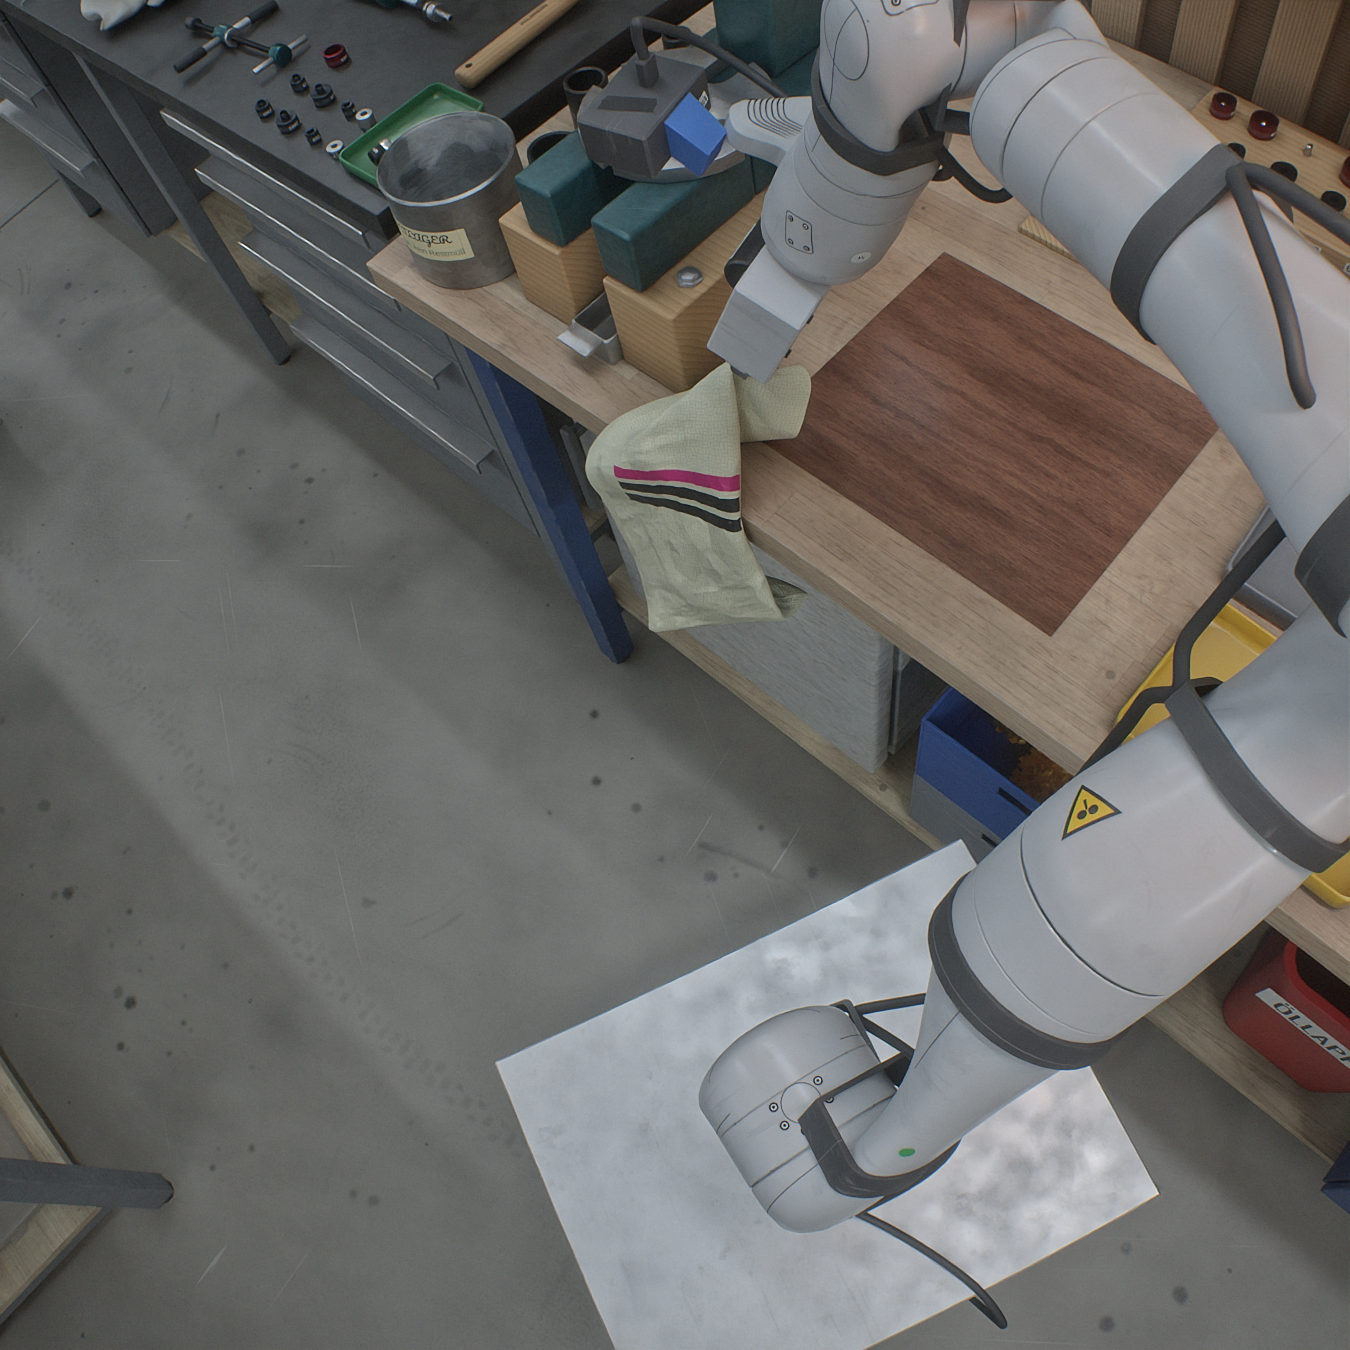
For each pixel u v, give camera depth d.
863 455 0.889
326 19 1.241
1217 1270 1.362
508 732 1.840
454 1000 1.671
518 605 1.935
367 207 1.072
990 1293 1.399
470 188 1.062
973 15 0.426
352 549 2.035
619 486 0.927
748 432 0.863
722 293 0.874
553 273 0.927
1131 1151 0.804
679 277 0.861
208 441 2.203
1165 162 0.357
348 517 2.066
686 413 0.841
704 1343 0.791
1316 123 0.993
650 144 0.596
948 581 0.835
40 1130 1.493
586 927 1.690
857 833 1.691
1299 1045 1.176
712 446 0.847
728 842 1.714
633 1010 0.905
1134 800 0.405
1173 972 0.403
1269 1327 1.320
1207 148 0.357
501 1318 1.471
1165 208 0.351
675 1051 0.887
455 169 1.038
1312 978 1.340
